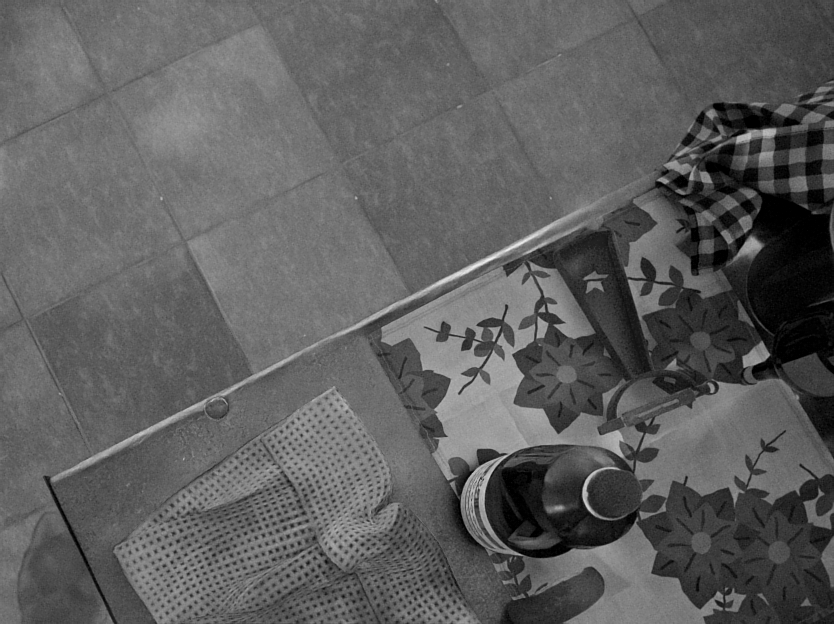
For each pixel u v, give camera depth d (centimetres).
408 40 162.7
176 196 158.2
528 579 60.6
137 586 59.3
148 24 162.2
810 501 61.6
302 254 157.3
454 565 60.7
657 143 161.1
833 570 61.0
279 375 62.1
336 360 62.3
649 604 60.5
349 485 60.2
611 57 163.0
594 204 64.5
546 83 162.2
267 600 57.1
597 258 63.2
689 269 63.5
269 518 60.6
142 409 153.3
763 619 60.5
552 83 162.2
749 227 60.9
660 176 64.6
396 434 61.8
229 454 61.4
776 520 61.2
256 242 157.4
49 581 149.3
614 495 38.4
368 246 157.7
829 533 61.4
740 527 61.3
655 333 62.7
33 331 154.7
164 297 155.9
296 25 162.7
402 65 162.1
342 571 59.0
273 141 159.8
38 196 157.8
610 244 62.8
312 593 60.0
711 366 62.7
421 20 163.2
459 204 159.0
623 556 60.9
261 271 156.8
